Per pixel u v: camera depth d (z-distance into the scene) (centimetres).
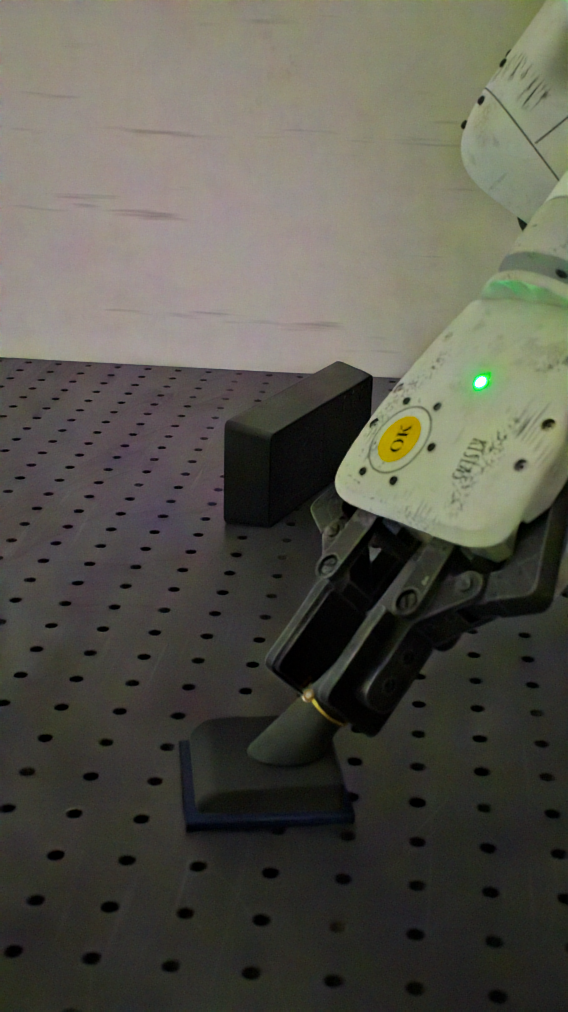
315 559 70.7
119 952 41.0
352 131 103.7
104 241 108.8
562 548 45.8
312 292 108.5
